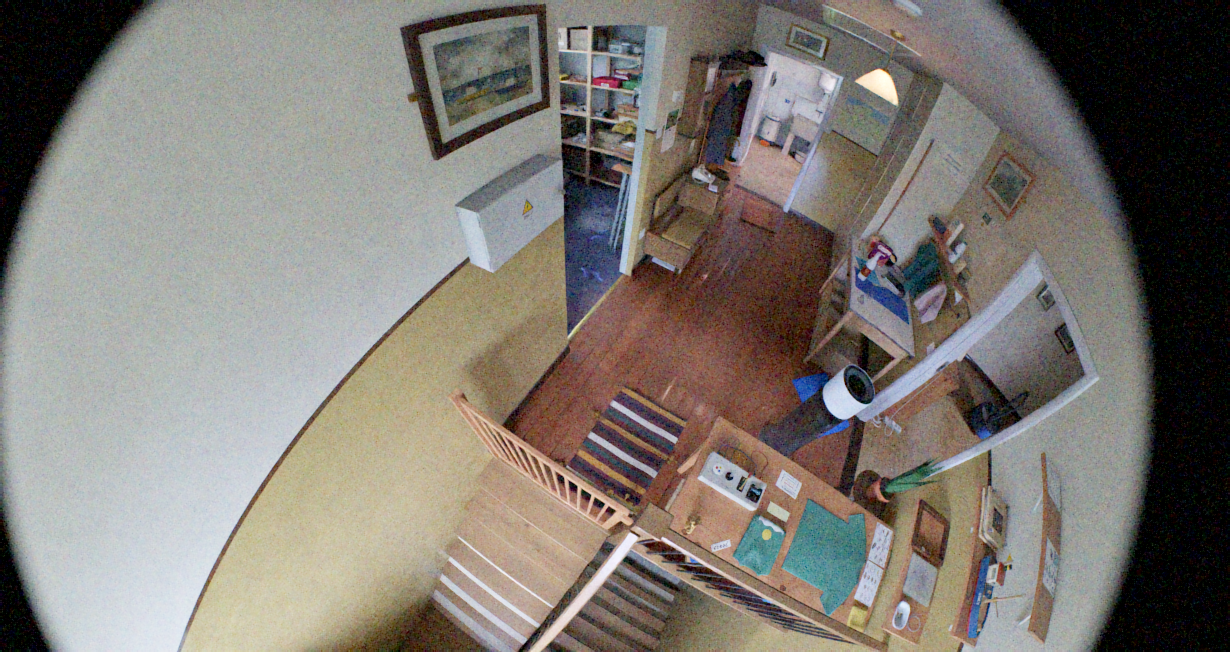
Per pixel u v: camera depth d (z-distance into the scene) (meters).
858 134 2.208
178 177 0.246
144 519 0.367
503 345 1.728
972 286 1.130
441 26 0.460
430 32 0.461
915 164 1.416
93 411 0.210
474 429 1.690
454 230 1.017
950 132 0.955
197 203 0.315
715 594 1.756
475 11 0.479
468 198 0.963
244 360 0.589
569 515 2.233
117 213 0.153
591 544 2.143
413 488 1.643
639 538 1.300
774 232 3.342
